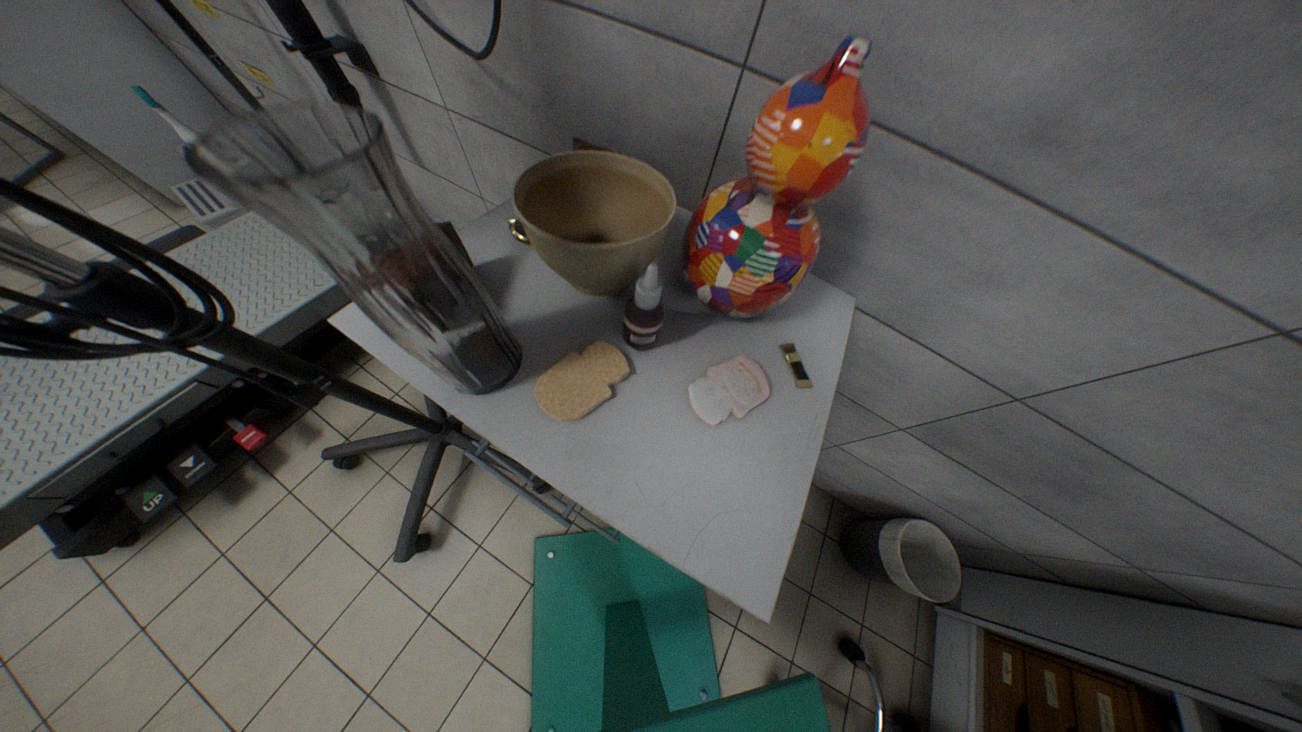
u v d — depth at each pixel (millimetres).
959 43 199
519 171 562
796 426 297
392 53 479
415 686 645
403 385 975
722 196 256
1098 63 174
